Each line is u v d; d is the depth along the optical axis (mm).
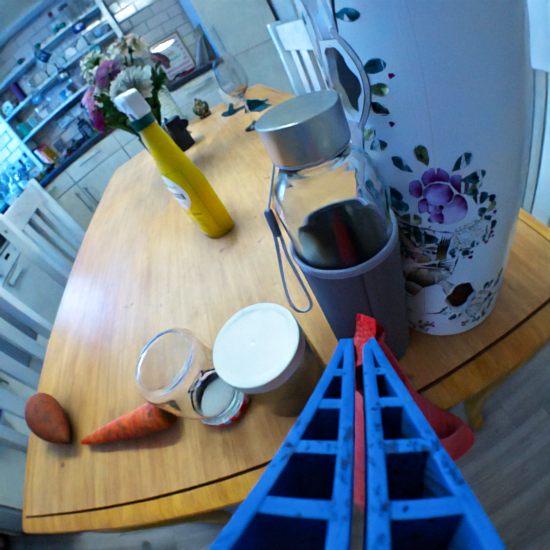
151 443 297
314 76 747
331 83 138
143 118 367
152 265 540
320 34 112
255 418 273
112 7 1636
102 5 1477
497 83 89
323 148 115
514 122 103
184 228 578
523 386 708
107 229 796
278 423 261
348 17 92
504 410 698
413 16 79
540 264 237
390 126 125
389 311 186
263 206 506
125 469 285
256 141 728
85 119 2163
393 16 82
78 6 1521
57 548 884
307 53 688
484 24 72
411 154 130
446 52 85
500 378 377
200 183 430
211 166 740
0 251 1326
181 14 1866
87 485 286
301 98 126
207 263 467
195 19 1718
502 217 145
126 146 2002
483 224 147
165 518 238
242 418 278
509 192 134
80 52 1653
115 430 294
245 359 211
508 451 620
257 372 200
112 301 524
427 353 244
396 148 133
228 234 495
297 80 901
